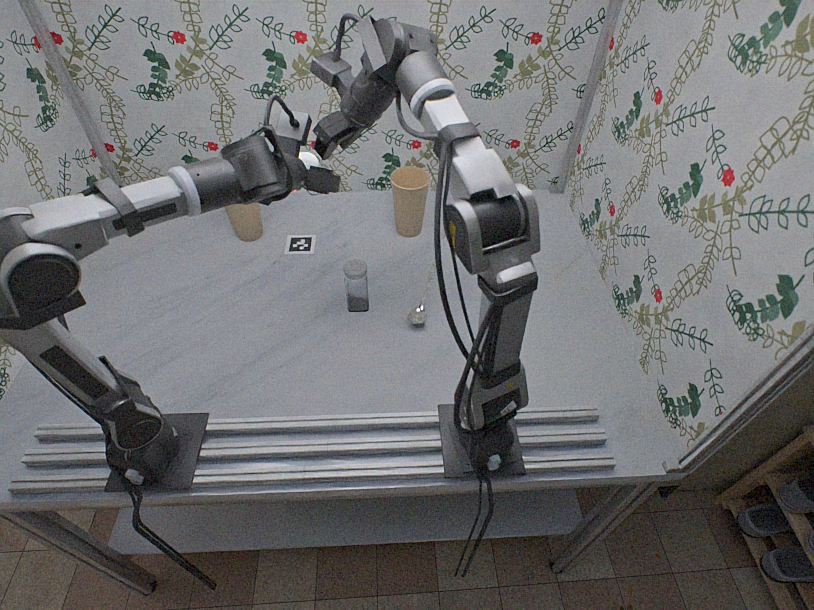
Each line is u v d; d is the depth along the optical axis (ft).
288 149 2.279
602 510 3.331
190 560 4.346
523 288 1.733
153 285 3.417
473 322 3.255
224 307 3.294
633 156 3.074
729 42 2.192
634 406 2.847
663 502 4.794
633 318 3.127
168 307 3.282
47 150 3.205
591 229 3.731
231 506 3.942
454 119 1.794
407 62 1.847
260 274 3.515
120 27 3.157
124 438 2.088
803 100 1.812
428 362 3.027
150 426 2.159
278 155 2.074
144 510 3.902
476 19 3.242
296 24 3.206
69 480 2.420
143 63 3.334
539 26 3.295
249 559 4.365
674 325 2.680
